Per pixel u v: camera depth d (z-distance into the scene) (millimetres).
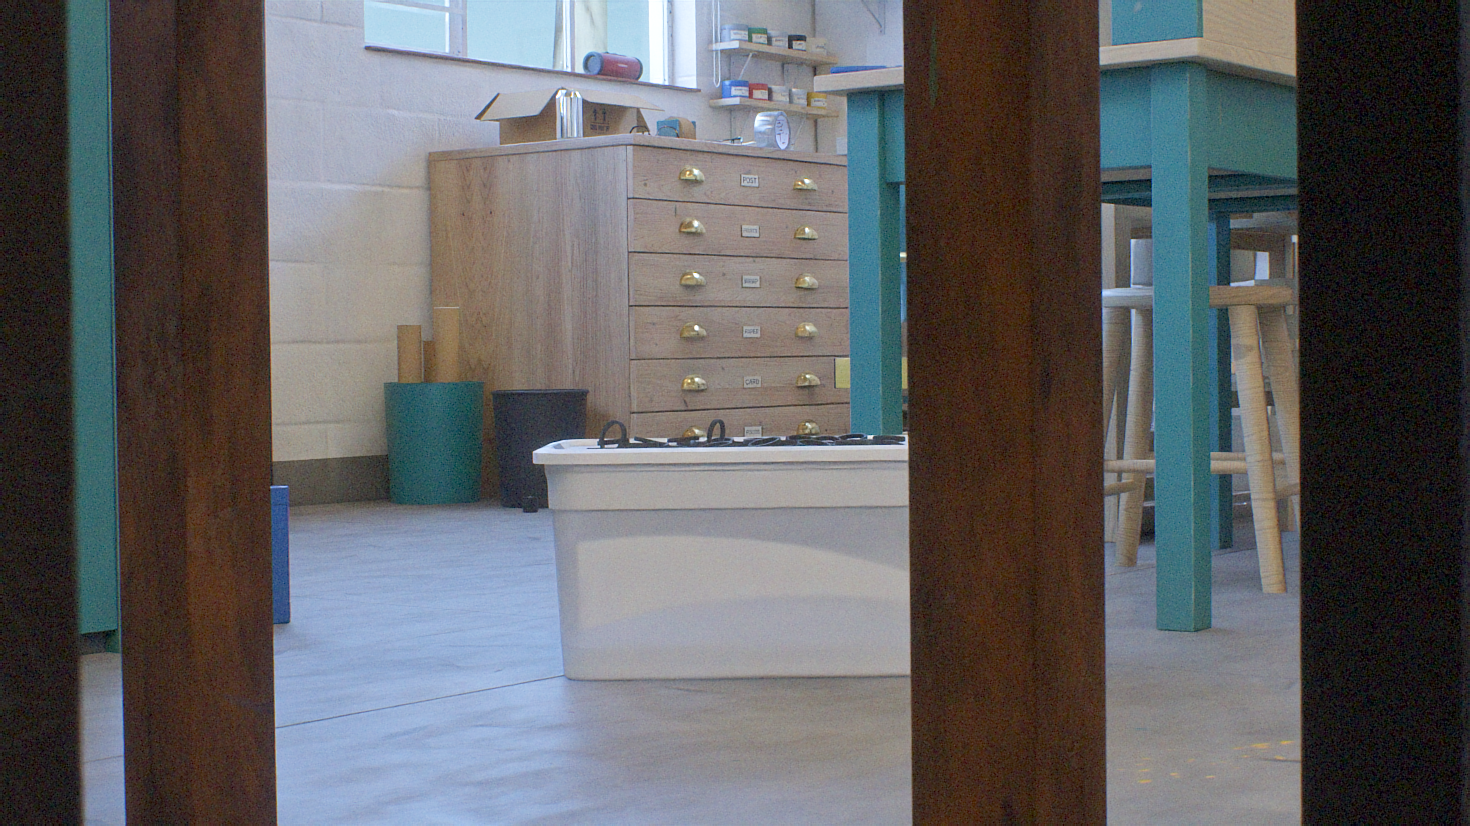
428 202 5890
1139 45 2885
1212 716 2240
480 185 5767
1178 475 2901
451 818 1798
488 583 3630
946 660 1064
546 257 5636
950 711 1063
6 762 376
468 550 4242
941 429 1062
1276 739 2104
